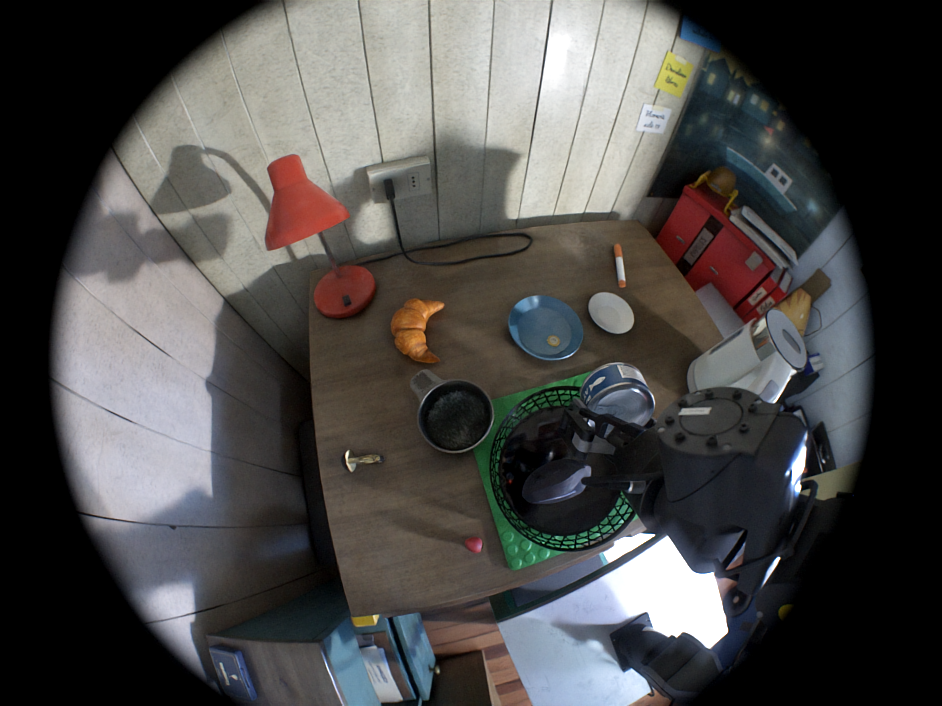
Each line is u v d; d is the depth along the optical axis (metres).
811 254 0.474
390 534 0.403
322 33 0.256
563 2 0.263
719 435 0.100
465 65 0.368
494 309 0.586
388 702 0.475
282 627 0.334
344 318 0.574
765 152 0.483
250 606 0.404
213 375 0.560
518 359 0.537
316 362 0.530
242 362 0.702
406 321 0.510
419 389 0.466
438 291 0.604
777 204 0.531
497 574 0.378
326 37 0.265
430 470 0.449
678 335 0.569
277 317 0.793
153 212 0.376
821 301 0.479
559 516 0.411
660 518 0.154
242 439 0.618
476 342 0.552
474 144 0.520
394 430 0.477
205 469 0.453
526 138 0.528
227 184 0.418
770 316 0.335
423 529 0.408
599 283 0.625
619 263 0.636
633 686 0.279
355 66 0.326
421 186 0.547
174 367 0.432
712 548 0.112
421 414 0.461
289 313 0.797
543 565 0.383
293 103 0.345
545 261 0.650
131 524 0.233
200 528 0.379
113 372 0.275
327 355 0.536
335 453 0.456
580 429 0.228
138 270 0.345
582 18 0.291
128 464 0.268
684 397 0.140
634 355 0.544
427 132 0.475
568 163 0.602
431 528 0.409
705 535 0.109
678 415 0.129
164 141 0.279
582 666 0.313
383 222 0.639
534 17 0.293
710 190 0.644
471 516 0.418
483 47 0.341
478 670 0.675
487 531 0.408
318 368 0.524
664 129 0.524
